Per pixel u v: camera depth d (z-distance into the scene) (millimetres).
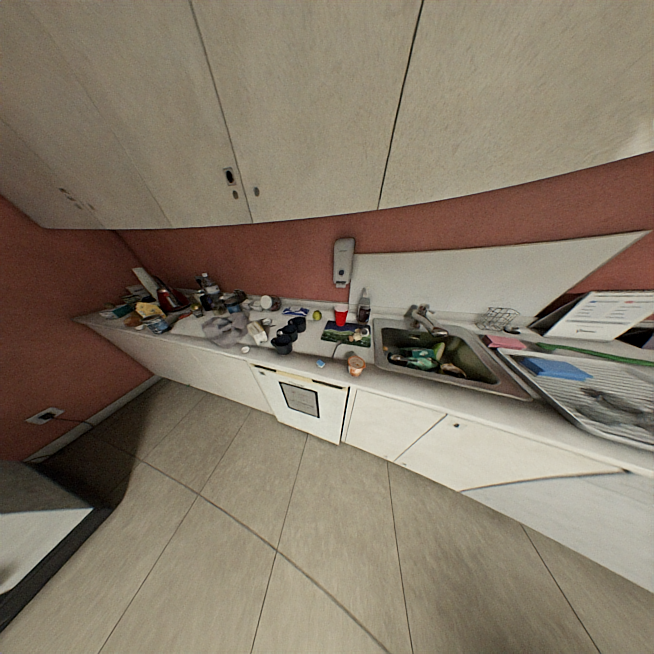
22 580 796
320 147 431
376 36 336
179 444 1217
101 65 512
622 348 661
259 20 372
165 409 1463
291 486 973
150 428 1340
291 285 1096
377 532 833
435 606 715
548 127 337
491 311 788
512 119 340
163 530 908
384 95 361
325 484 969
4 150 820
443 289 791
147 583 807
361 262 835
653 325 684
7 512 730
